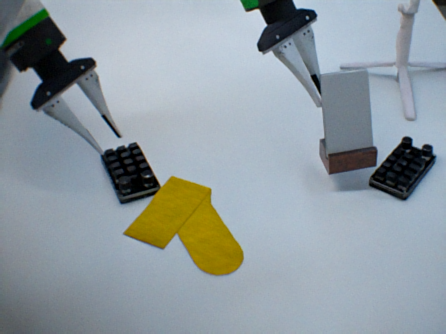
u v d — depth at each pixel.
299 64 1.201
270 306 1.076
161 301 1.081
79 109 1.493
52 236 1.189
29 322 1.042
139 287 1.103
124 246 1.174
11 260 1.142
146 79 1.590
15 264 1.135
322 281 1.118
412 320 1.056
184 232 1.200
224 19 1.826
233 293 1.096
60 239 1.184
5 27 0.823
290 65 1.196
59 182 1.302
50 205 1.251
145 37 1.745
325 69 1.634
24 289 1.093
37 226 1.207
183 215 1.230
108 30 1.773
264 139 1.417
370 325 1.049
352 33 1.775
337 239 1.194
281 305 1.078
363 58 1.677
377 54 1.693
